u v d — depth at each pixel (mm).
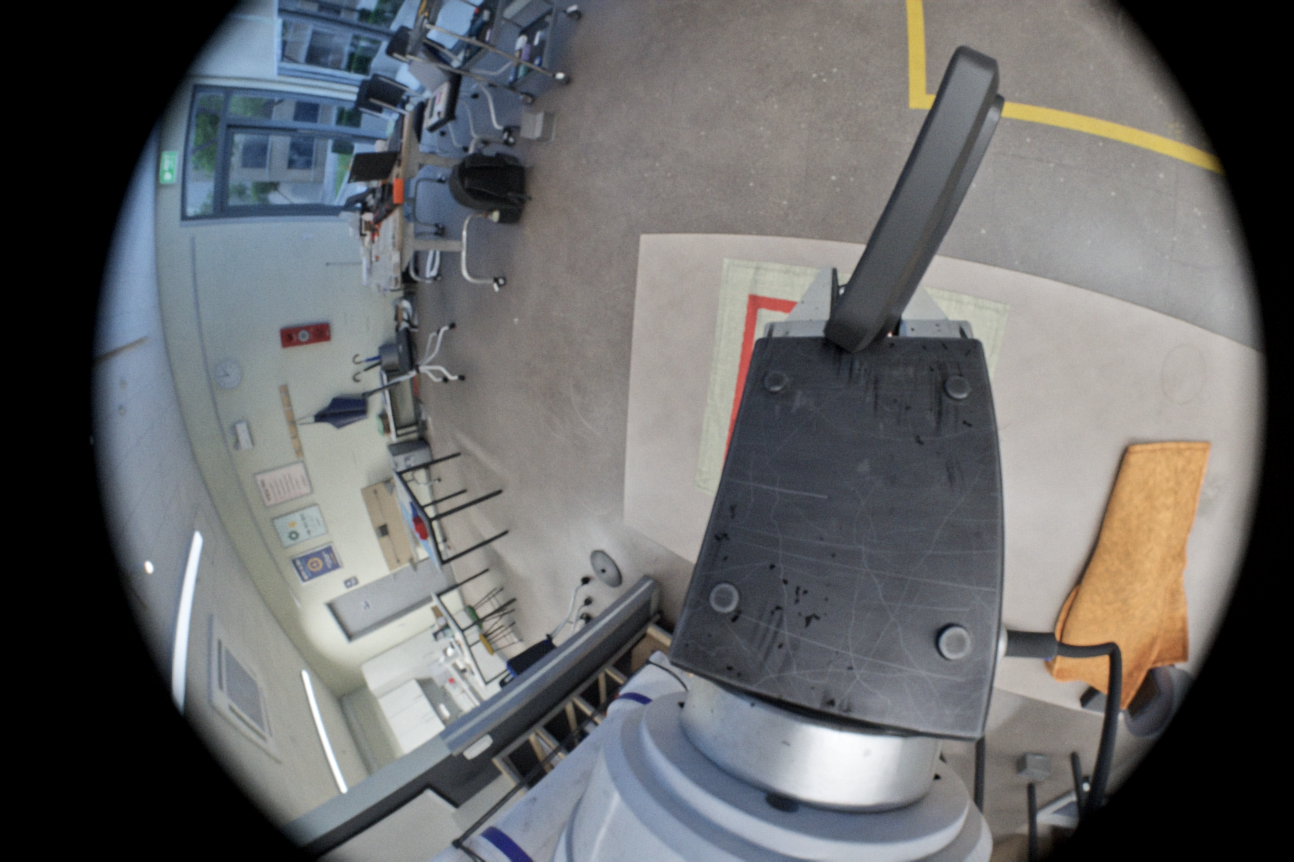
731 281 505
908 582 52
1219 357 141
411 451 3707
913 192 58
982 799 598
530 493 2461
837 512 65
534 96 1693
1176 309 434
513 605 3419
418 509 2256
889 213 62
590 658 1420
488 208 1752
